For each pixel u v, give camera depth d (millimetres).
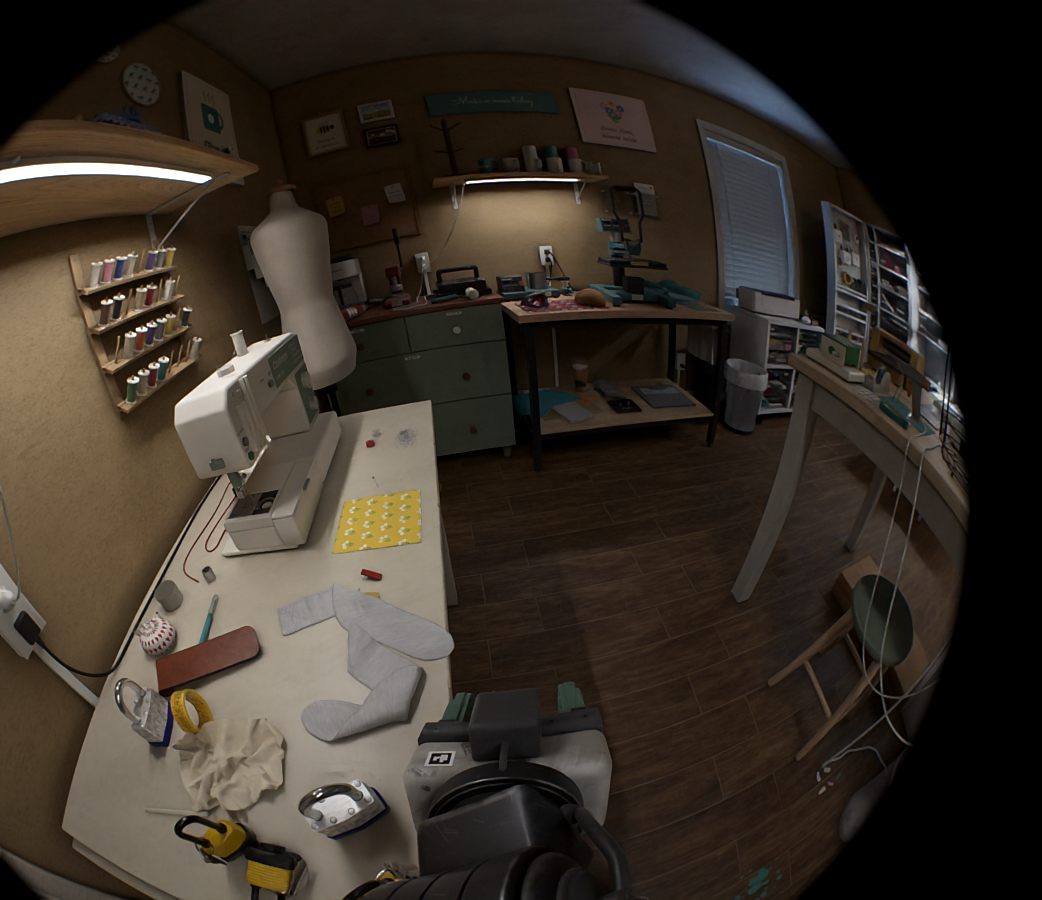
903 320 759
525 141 1445
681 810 641
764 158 1085
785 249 1538
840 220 897
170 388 786
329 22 623
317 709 404
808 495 1376
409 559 585
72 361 472
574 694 212
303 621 516
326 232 969
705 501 1559
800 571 1082
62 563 438
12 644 283
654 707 929
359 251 1870
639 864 559
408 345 1759
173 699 359
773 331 1624
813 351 591
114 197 404
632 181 1510
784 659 851
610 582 1354
